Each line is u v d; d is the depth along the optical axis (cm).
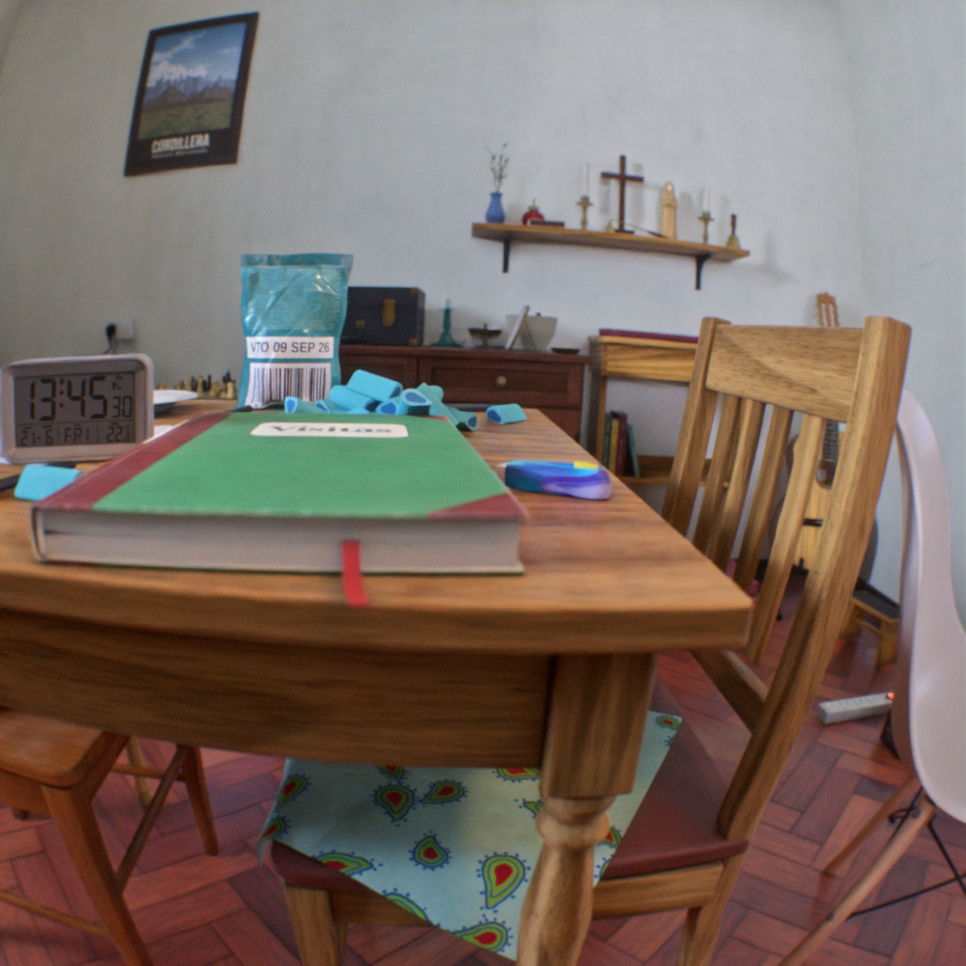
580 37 207.1
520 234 210.6
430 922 42.3
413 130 214.5
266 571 27.6
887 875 86.7
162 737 31.8
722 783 56.3
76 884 78.3
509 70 210.0
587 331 230.1
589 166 218.0
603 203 220.9
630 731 31.3
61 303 223.3
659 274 226.1
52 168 211.2
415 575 28.6
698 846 47.6
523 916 36.1
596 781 31.8
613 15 204.8
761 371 60.1
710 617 26.9
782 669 46.9
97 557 26.5
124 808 101.2
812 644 44.3
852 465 42.6
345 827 49.3
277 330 81.2
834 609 43.8
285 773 57.5
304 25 203.9
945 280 170.2
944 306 172.4
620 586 28.4
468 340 230.3
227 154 212.8
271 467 35.4
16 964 56.3
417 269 225.0
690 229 222.8
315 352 83.0
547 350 231.3
